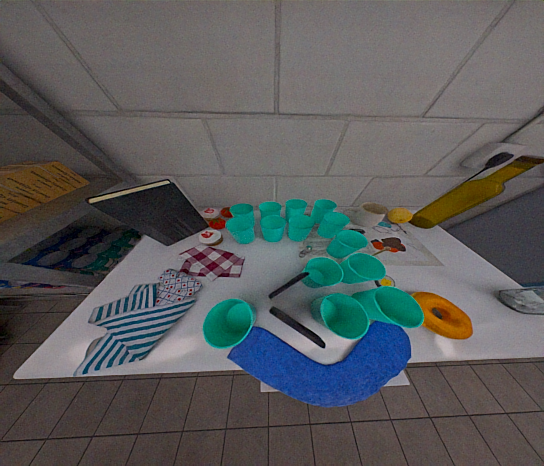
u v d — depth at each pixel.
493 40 0.251
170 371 0.219
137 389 0.679
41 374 0.214
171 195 0.315
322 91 0.306
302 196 0.606
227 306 0.258
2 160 0.428
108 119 0.342
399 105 0.331
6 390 0.670
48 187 0.355
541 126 0.379
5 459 0.542
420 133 0.388
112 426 0.601
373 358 0.228
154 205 0.304
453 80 0.296
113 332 0.244
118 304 0.285
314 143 0.406
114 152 0.415
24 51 0.249
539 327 0.270
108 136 0.376
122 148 0.405
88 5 0.213
